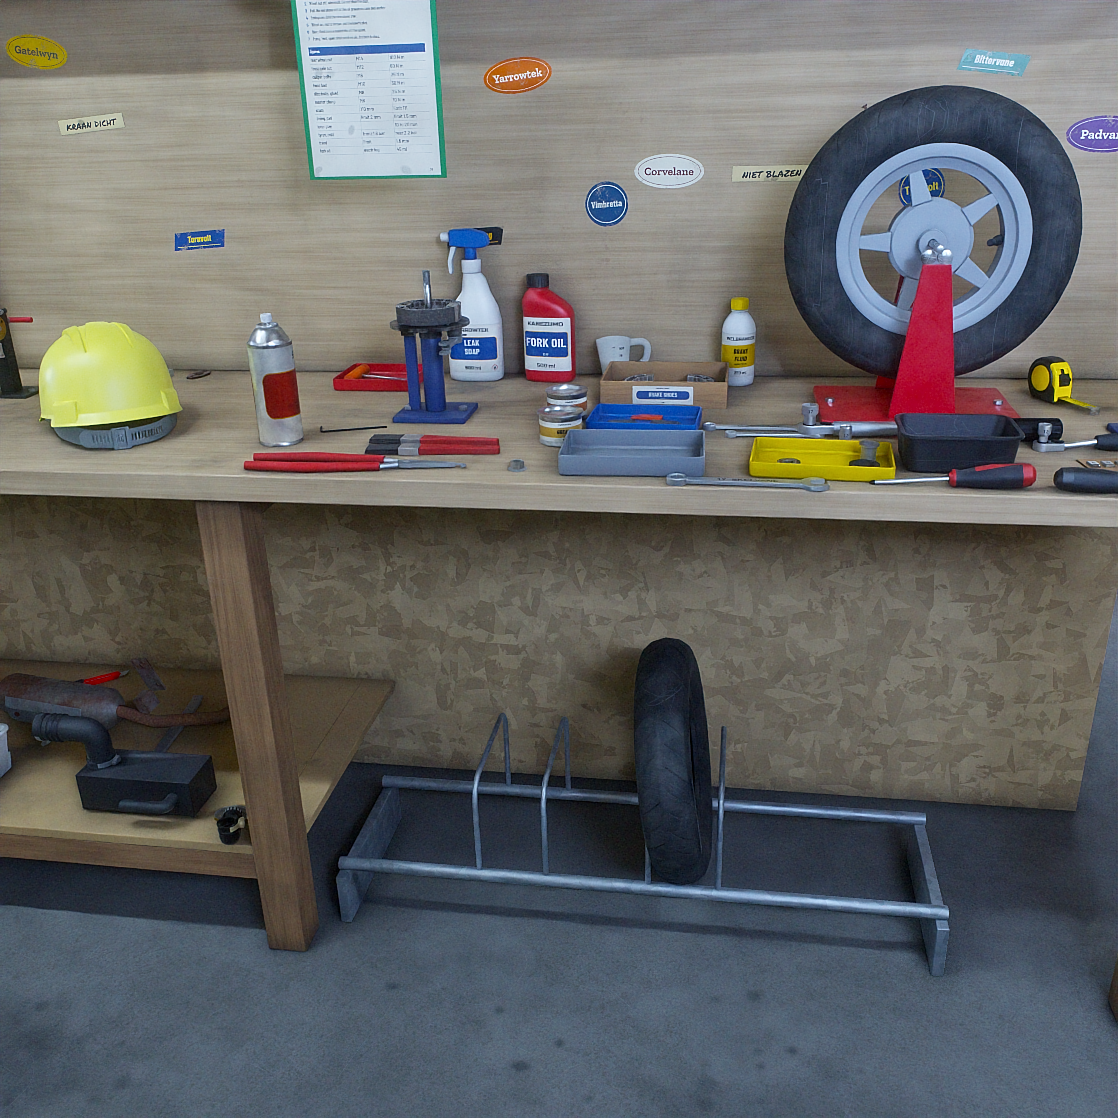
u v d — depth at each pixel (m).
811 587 2.157
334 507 2.254
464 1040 1.751
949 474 1.421
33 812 1.979
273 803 1.821
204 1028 1.789
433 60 1.676
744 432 1.663
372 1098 1.654
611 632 2.266
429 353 1.765
